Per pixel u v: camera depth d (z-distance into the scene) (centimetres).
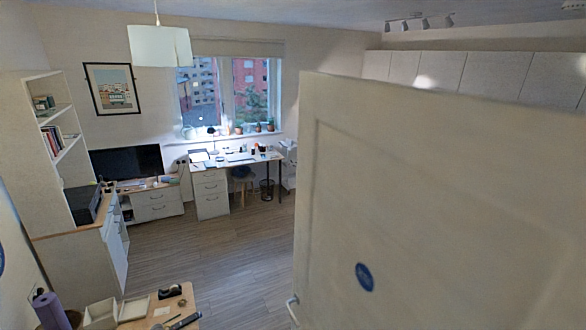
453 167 41.7
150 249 285.7
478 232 39.8
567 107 214.6
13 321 156.4
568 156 29.2
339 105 67.5
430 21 270.4
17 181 166.0
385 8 205.1
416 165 48.6
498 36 278.9
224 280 250.5
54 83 214.3
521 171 33.4
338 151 71.4
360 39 409.0
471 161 39.0
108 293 220.1
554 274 32.5
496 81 257.9
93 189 217.7
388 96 52.0
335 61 403.7
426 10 207.6
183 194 372.1
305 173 91.9
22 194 169.6
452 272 44.8
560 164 29.9
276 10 233.6
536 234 33.5
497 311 39.0
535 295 34.7
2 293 151.3
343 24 324.9
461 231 42.2
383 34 420.8
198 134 354.1
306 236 99.1
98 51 275.5
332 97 69.9
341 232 76.0
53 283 197.9
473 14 218.7
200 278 251.7
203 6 225.6
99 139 304.5
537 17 222.6
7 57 193.4
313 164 86.1
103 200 228.6
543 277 33.6
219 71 350.9
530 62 232.0
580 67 204.6
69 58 267.5
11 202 171.9
